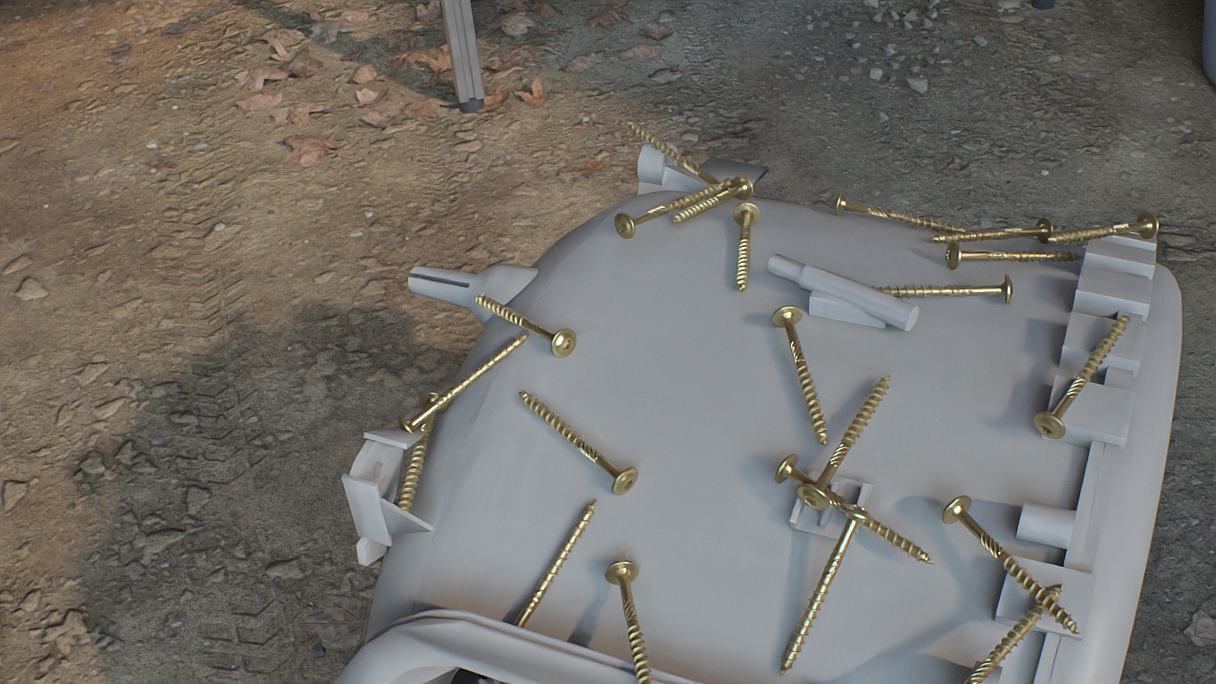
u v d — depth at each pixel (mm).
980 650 473
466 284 656
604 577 529
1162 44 1819
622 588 512
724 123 1722
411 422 579
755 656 500
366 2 2127
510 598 541
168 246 1607
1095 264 584
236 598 1155
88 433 1345
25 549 1216
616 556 530
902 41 1872
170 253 1595
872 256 613
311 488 1258
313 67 1942
